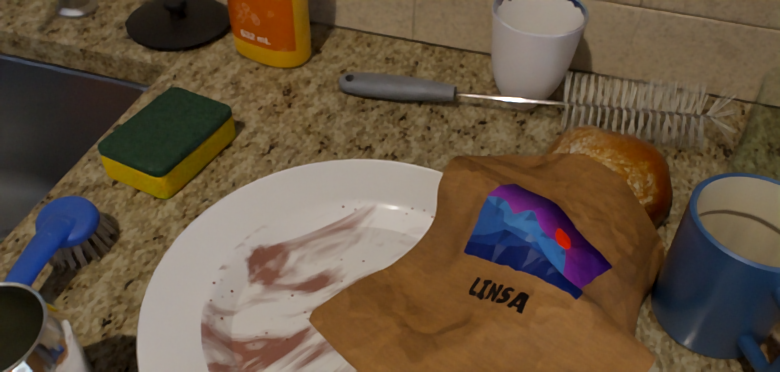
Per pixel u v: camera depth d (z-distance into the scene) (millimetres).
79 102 758
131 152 536
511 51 580
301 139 601
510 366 386
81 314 467
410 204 506
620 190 485
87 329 459
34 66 741
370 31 724
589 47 662
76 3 728
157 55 688
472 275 434
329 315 443
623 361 375
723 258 395
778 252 451
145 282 487
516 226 430
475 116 629
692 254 416
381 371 408
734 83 643
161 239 516
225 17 724
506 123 623
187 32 698
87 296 478
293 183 515
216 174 567
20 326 375
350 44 710
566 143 525
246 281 468
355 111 631
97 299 476
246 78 664
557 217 455
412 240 499
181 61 682
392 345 416
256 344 435
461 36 696
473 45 698
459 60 693
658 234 485
